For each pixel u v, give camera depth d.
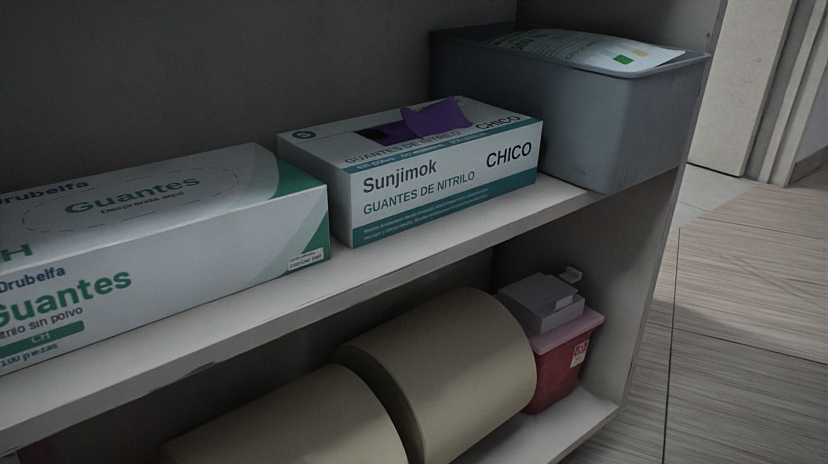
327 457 0.568
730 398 1.057
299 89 0.644
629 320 0.813
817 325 1.255
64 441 0.625
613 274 0.811
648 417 1.013
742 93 1.881
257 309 0.419
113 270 0.373
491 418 0.722
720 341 1.201
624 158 0.587
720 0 0.609
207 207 0.413
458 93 0.717
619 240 0.788
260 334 0.408
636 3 0.678
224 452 0.549
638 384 1.085
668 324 1.249
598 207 0.799
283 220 0.439
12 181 0.504
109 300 0.379
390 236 0.519
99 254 0.364
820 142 1.977
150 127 0.559
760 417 1.018
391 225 0.516
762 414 1.024
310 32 0.627
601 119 0.574
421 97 0.761
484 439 0.811
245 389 0.757
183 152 0.589
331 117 0.684
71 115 0.514
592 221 0.813
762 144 1.922
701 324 1.251
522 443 0.806
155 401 0.678
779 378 1.106
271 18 0.594
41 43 0.481
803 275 1.433
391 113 0.613
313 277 0.458
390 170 0.491
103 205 0.413
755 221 1.690
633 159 0.600
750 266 1.467
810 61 1.756
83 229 0.381
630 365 0.837
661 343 1.192
